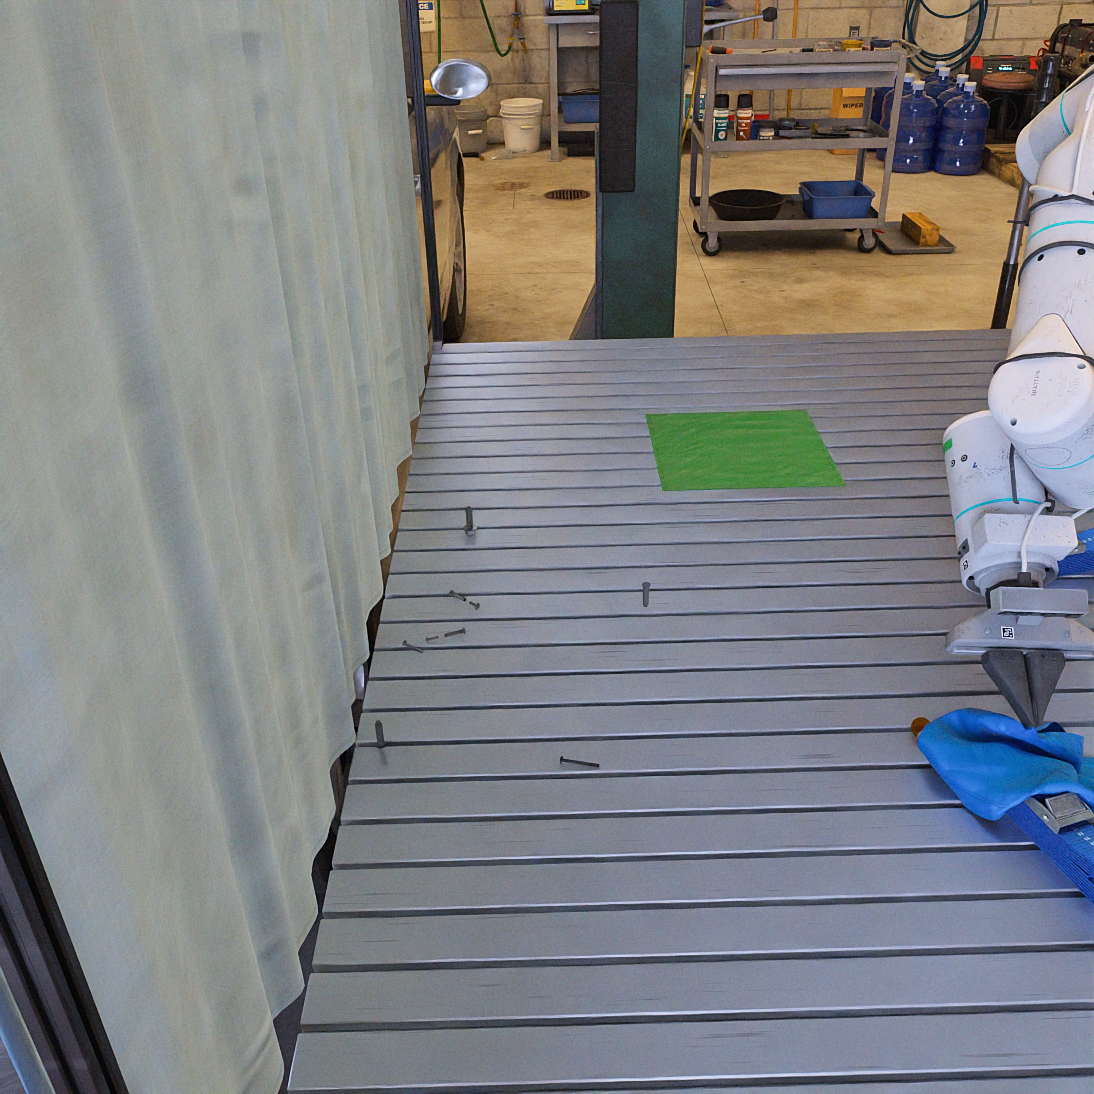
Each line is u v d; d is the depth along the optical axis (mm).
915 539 1574
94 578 567
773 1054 892
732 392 2041
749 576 1501
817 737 1218
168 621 664
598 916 1015
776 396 2015
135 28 636
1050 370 1067
